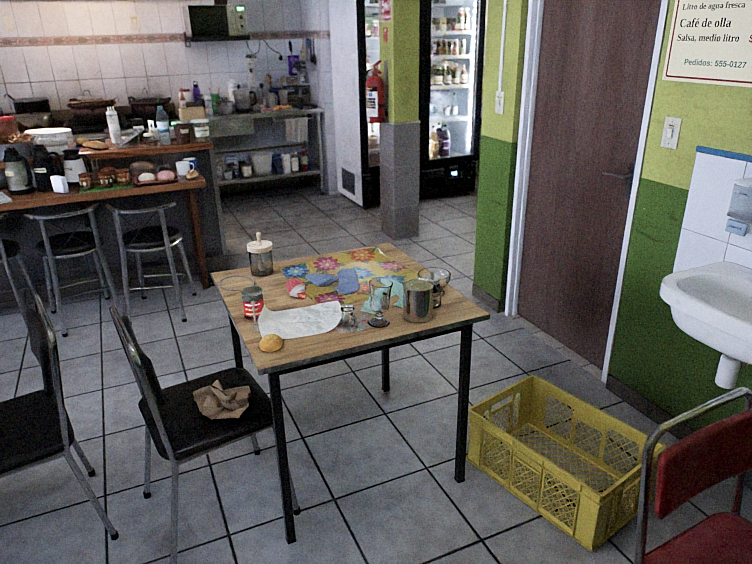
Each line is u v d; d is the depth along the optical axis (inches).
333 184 243.88
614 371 109.85
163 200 156.64
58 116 212.45
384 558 77.62
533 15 114.42
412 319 75.64
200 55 227.01
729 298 79.37
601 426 90.13
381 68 177.63
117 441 100.79
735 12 77.13
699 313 71.60
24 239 146.22
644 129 94.78
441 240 191.14
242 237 197.70
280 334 73.59
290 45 224.49
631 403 106.91
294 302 82.21
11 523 84.40
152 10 215.01
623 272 104.46
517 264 135.53
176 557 75.77
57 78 210.49
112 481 91.87
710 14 80.29
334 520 83.75
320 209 226.16
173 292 157.44
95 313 146.65
